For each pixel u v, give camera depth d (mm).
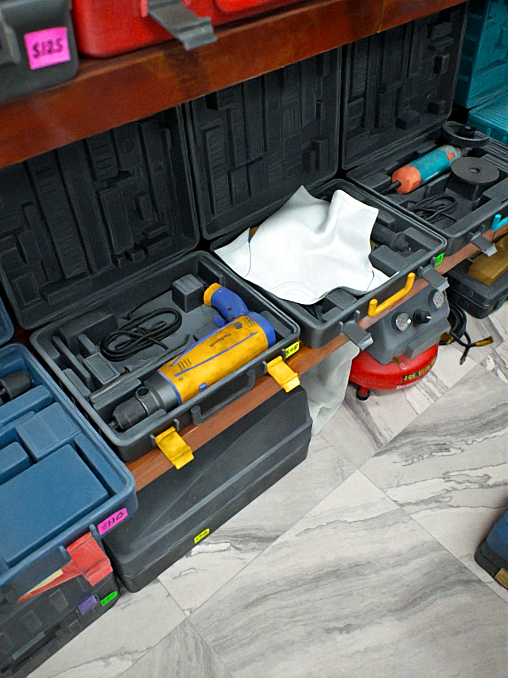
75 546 789
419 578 1477
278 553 1507
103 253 1092
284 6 624
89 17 487
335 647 1364
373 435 1758
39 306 1061
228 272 1159
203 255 1194
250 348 1020
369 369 1713
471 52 1485
